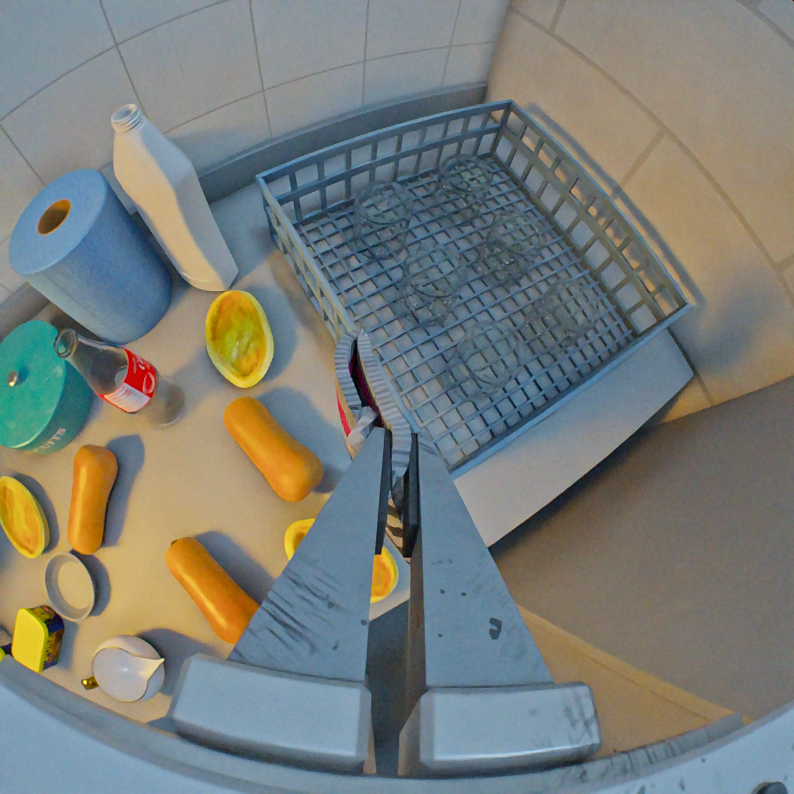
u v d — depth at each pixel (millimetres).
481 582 65
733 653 138
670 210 439
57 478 422
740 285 394
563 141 533
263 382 478
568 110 483
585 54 387
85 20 188
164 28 256
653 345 542
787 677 95
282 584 60
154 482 438
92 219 297
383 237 531
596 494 566
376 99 526
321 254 520
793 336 345
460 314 521
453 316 519
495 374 498
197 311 492
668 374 533
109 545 412
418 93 550
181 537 426
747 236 349
